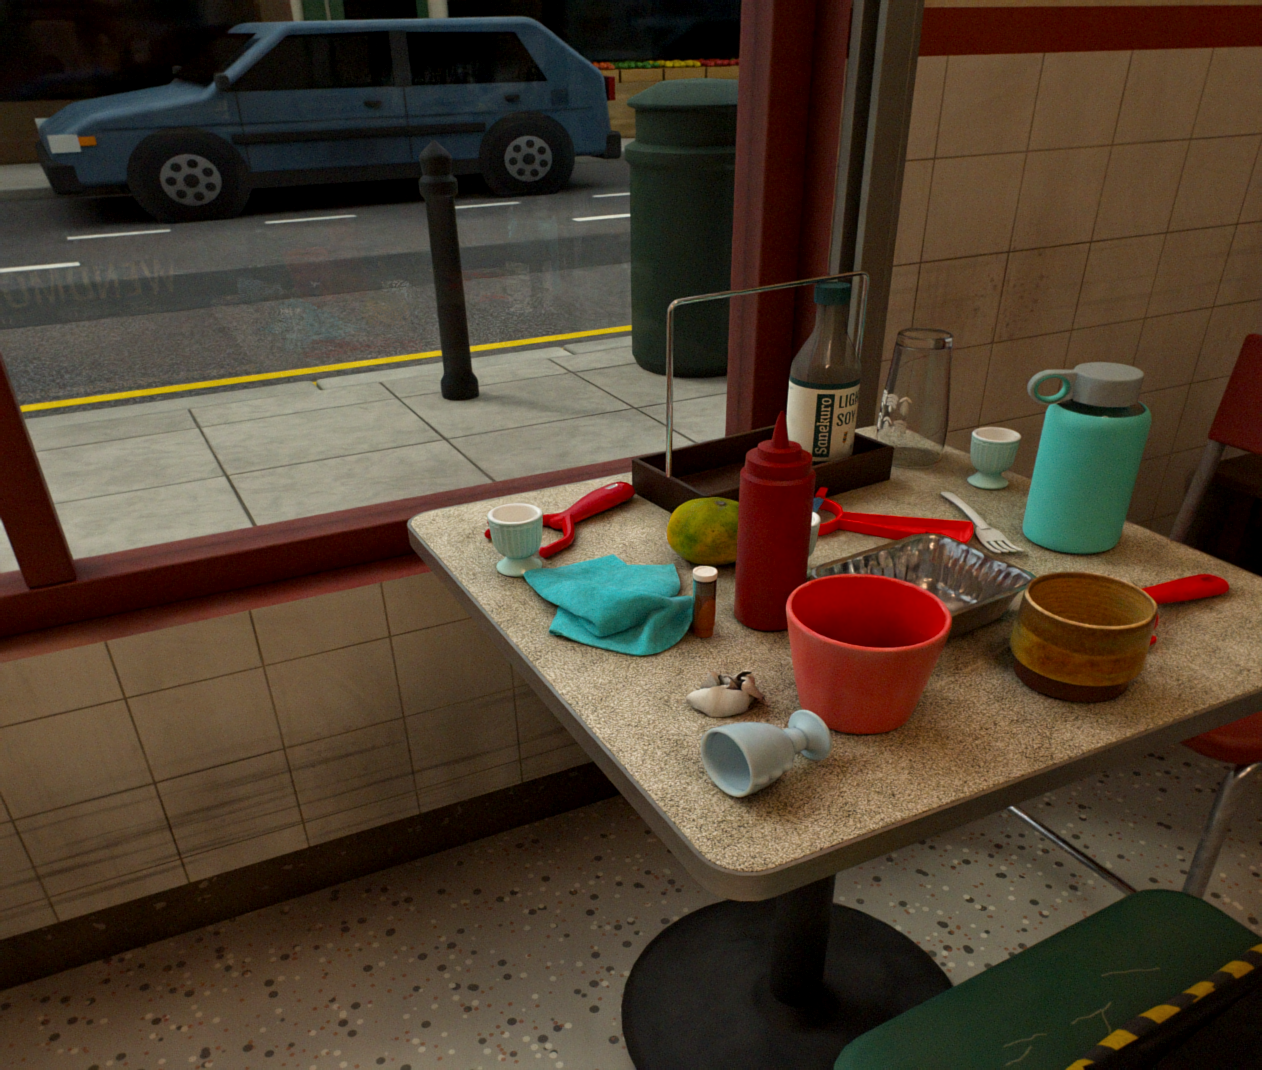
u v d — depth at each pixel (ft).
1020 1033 2.609
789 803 2.232
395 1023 4.328
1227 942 2.860
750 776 2.165
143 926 4.653
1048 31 4.469
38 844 4.230
